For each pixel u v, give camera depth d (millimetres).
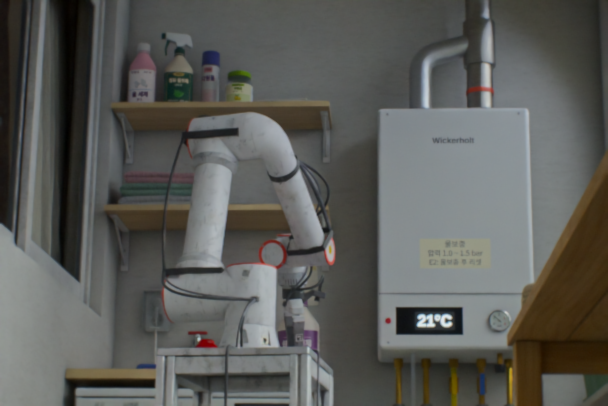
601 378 3008
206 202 3204
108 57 4048
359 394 3951
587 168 4083
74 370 3408
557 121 4125
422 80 4001
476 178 3816
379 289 3755
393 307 3737
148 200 3921
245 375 3203
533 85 4159
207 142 3269
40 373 3170
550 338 2106
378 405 3940
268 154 3274
